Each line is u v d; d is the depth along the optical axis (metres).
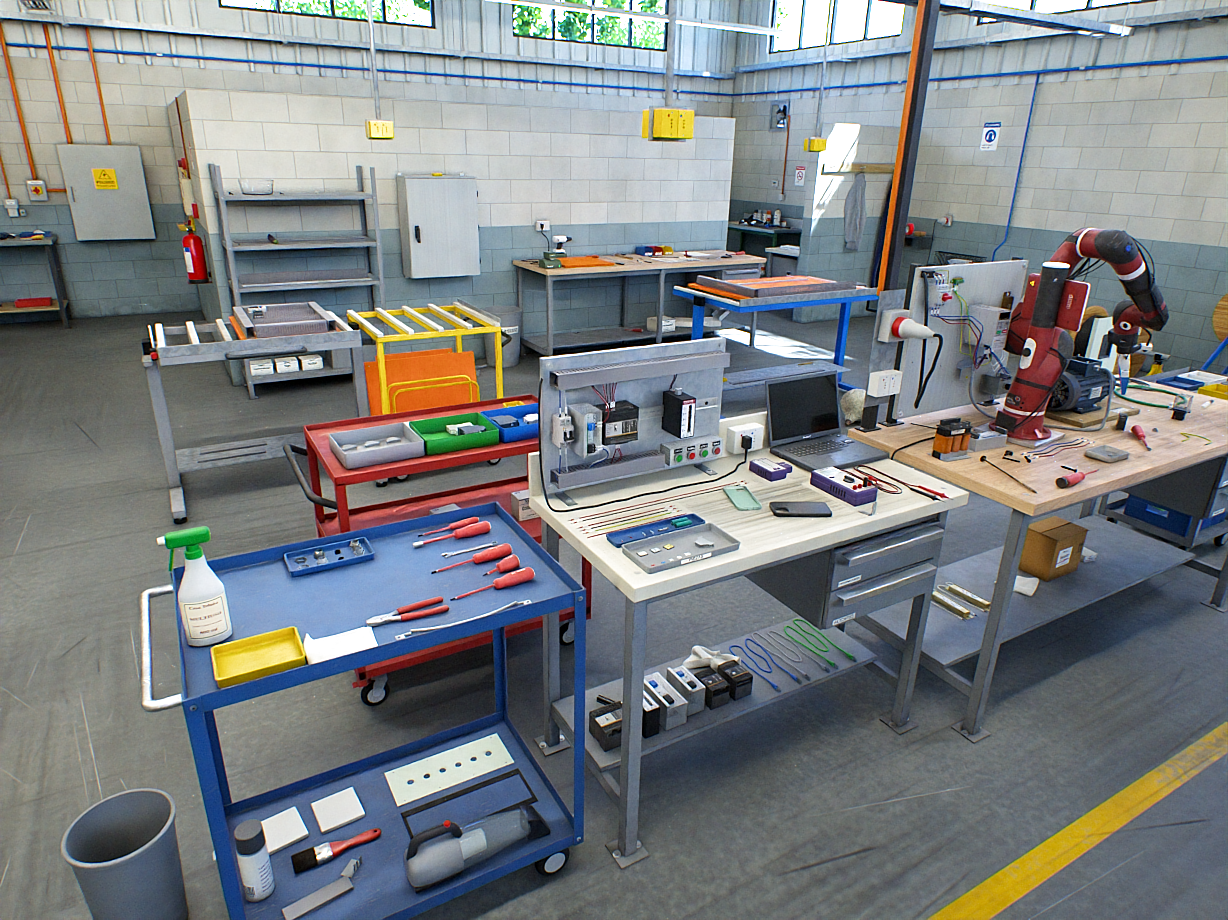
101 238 8.305
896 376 2.792
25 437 5.142
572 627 3.077
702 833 2.264
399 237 6.611
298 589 1.838
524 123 6.830
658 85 11.168
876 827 2.299
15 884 2.059
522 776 2.286
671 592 1.939
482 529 2.107
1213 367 6.945
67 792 2.353
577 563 3.733
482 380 6.657
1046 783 2.477
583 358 2.157
